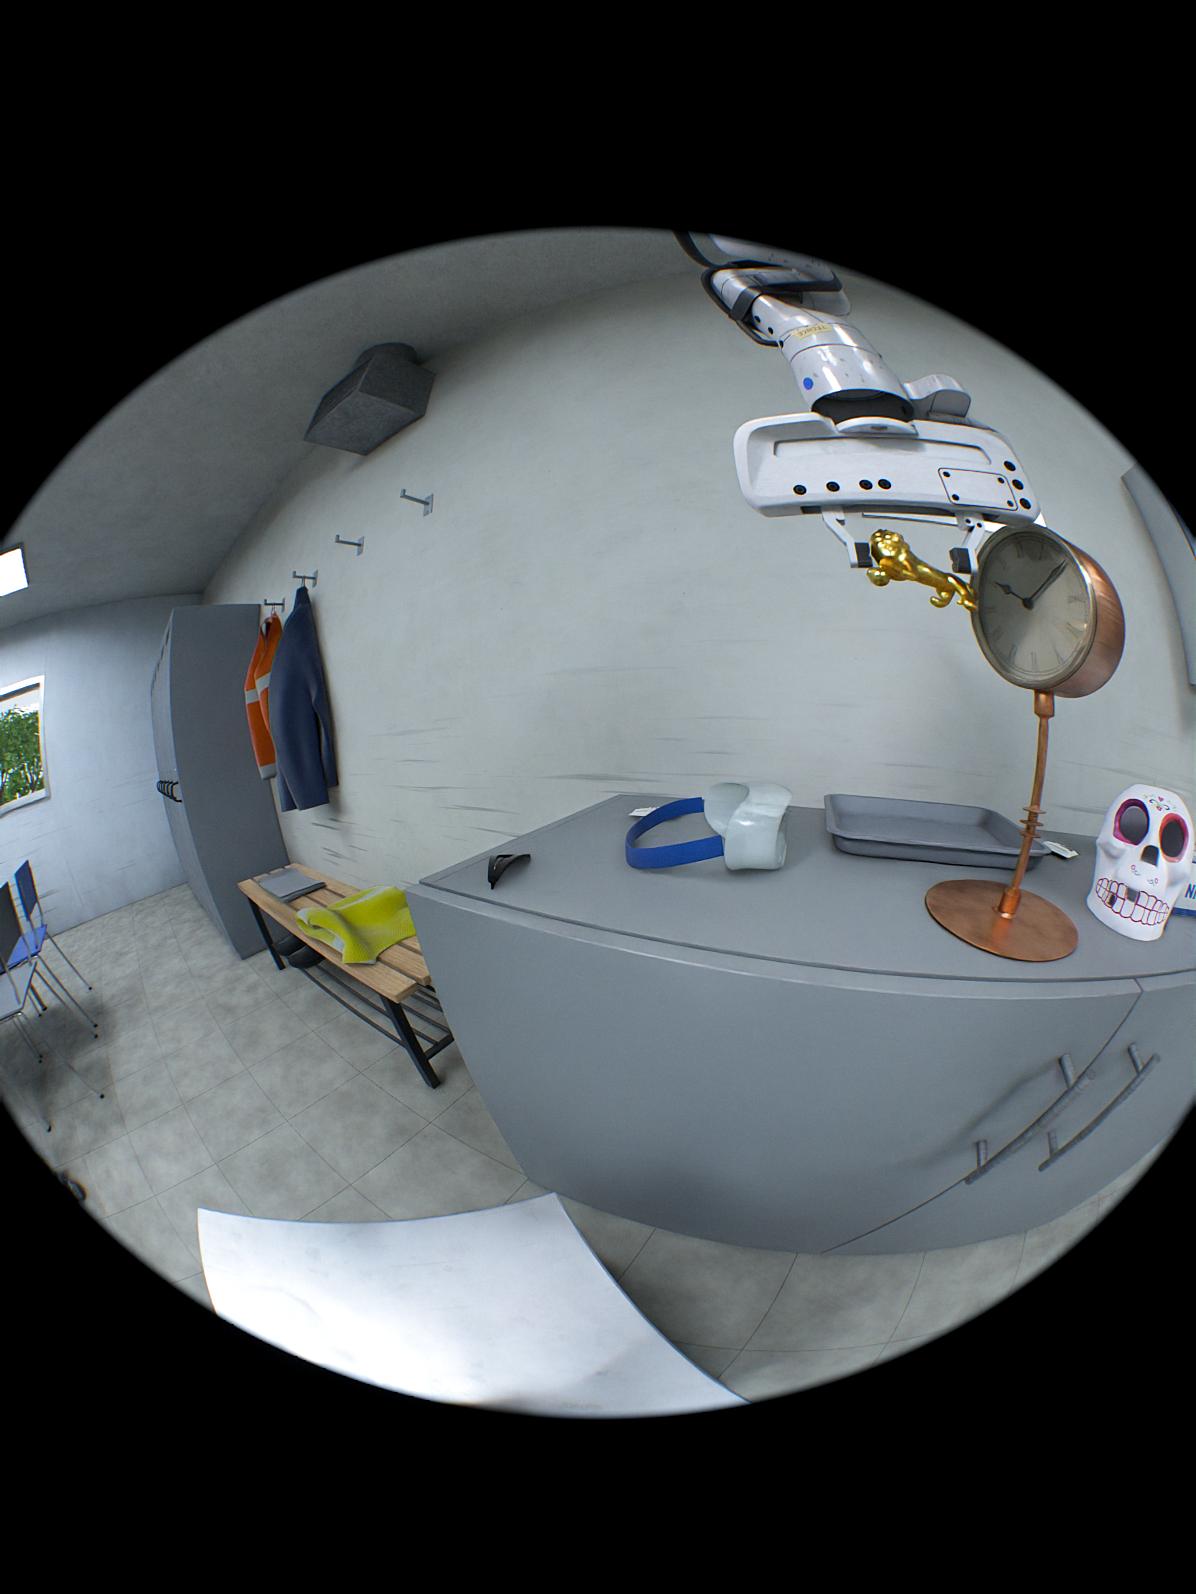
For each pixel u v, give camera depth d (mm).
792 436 135
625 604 614
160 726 1377
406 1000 1282
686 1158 303
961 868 312
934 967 183
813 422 117
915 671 445
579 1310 79
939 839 392
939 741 458
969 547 129
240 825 1405
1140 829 156
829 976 200
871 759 518
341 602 957
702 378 357
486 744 837
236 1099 655
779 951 229
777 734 575
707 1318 204
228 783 1333
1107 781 302
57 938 993
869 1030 186
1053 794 372
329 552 939
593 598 635
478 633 764
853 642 477
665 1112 288
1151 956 88
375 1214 442
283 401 443
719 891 321
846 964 205
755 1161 263
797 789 585
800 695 540
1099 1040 93
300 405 520
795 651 522
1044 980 137
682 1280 323
